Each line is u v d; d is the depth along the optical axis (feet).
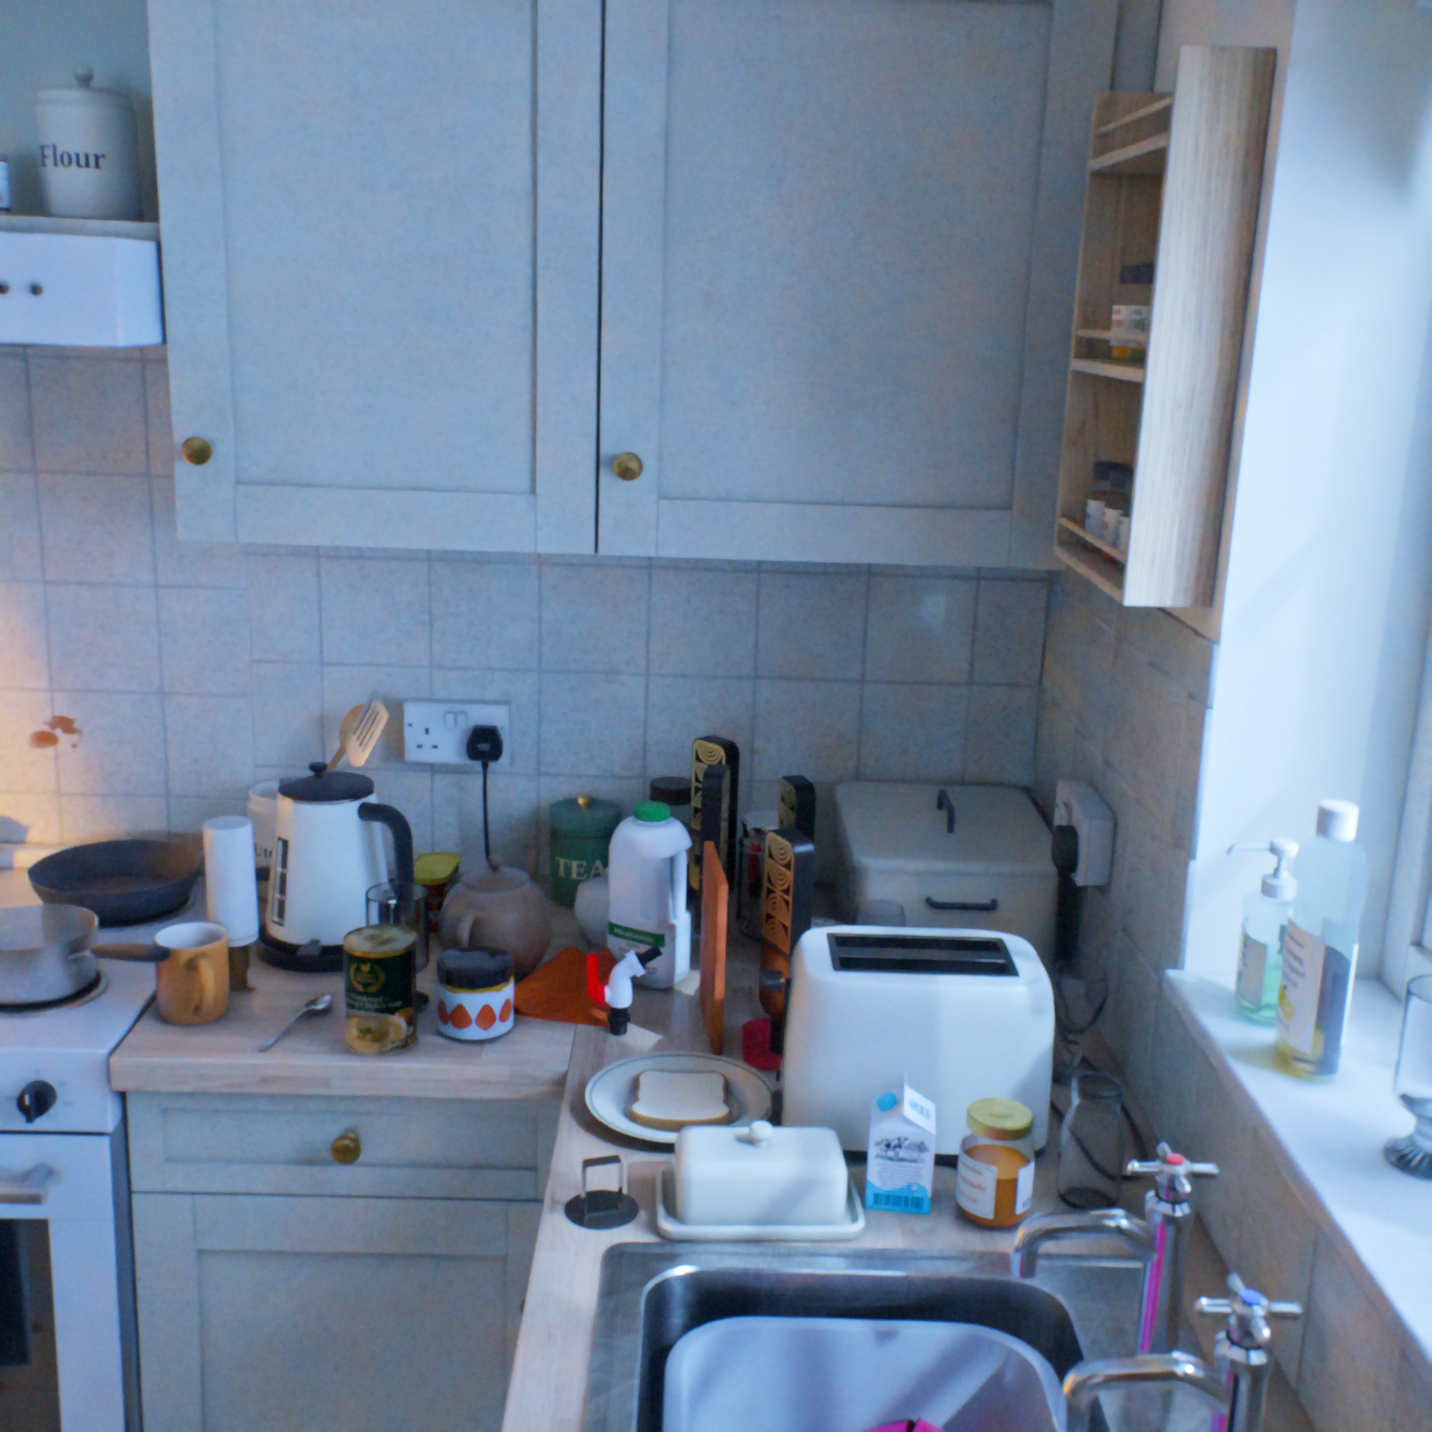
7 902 7.311
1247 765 5.219
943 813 7.217
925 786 7.614
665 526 6.458
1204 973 5.351
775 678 7.648
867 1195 5.068
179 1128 6.148
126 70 6.993
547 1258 4.765
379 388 6.345
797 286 6.259
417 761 7.601
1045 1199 5.174
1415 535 5.039
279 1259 6.288
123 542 7.467
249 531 6.455
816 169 6.155
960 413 6.381
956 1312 4.763
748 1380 4.613
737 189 6.171
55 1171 6.043
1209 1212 5.005
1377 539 5.042
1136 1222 4.223
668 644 7.598
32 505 7.424
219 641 7.583
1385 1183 4.099
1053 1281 4.730
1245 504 5.012
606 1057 6.024
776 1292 4.747
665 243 6.217
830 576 7.524
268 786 7.593
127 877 7.538
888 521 6.458
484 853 7.848
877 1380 4.619
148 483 7.402
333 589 7.526
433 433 6.389
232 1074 5.924
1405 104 4.732
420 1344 6.383
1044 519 6.459
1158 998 5.601
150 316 6.155
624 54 6.028
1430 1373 3.416
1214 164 4.877
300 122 6.105
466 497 6.426
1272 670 5.142
